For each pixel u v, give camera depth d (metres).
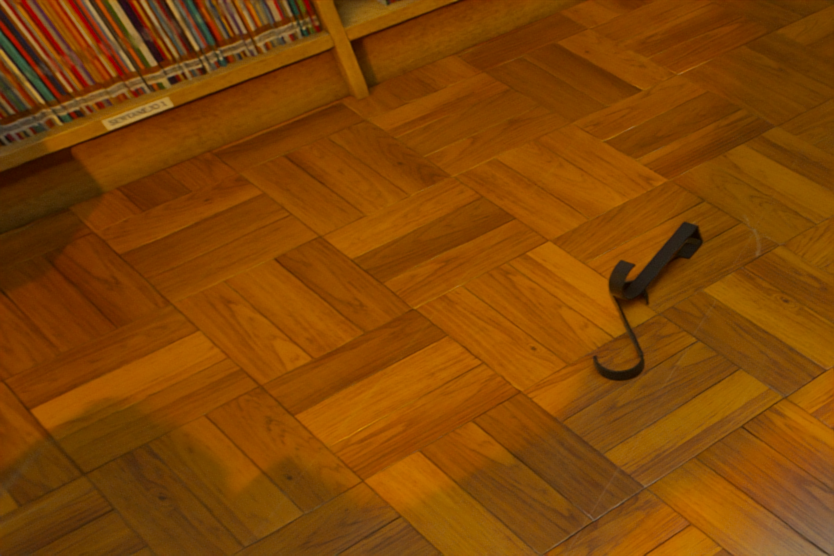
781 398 1.010
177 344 1.059
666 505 0.930
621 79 1.367
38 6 1.009
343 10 1.266
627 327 1.053
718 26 1.451
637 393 1.015
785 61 1.393
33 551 0.901
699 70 1.379
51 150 1.113
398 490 0.941
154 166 1.233
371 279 1.121
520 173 1.239
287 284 1.116
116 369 1.039
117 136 1.171
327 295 1.105
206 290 1.110
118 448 0.973
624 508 0.928
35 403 1.009
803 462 0.960
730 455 0.966
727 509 0.927
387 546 0.903
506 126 1.300
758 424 0.989
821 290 1.108
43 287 1.114
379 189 1.220
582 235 1.166
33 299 1.102
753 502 0.932
